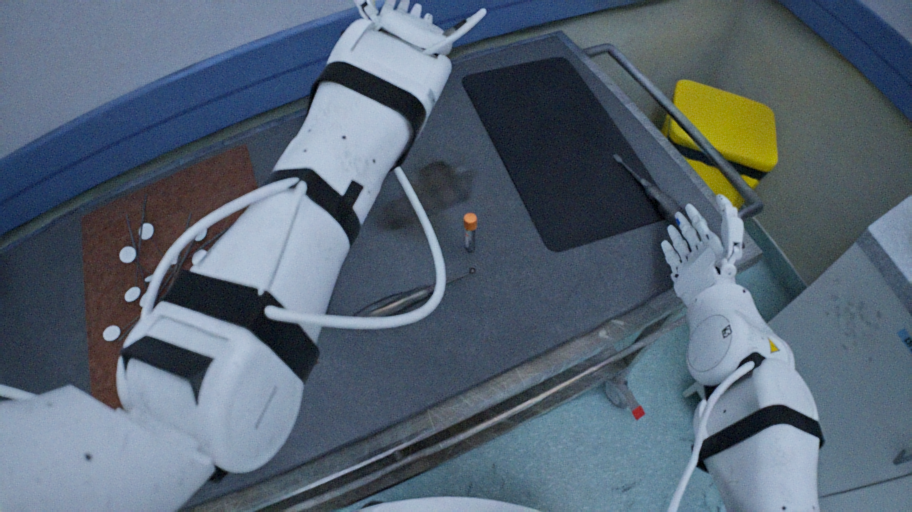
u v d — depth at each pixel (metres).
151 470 0.207
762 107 1.316
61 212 0.842
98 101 0.722
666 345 1.495
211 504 0.555
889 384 0.686
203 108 0.826
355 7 0.826
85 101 0.708
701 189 0.795
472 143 0.831
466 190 0.781
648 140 0.837
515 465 1.327
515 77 0.910
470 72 0.922
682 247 0.651
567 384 0.655
